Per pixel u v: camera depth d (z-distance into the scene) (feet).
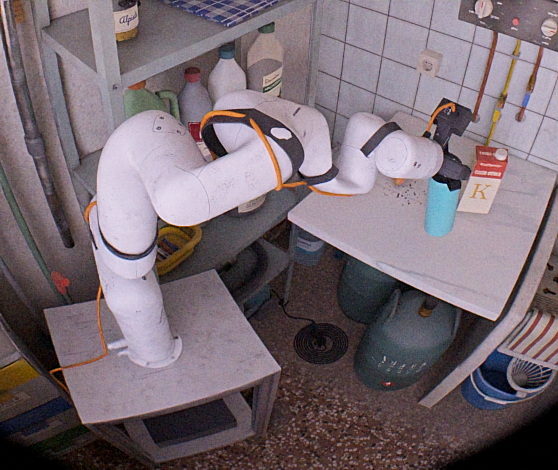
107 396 1.976
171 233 4.024
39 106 3.142
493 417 3.046
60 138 3.289
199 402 2.107
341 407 3.729
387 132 2.312
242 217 4.295
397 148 2.224
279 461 2.980
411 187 3.869
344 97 5.578
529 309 2.449
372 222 3.502
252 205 4.239
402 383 3.570
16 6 2.761
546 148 3.879
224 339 2.562
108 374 2.157
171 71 4.102
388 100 5.145
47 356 3.611
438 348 3.303
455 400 3.508
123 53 2.650
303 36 5.588
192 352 2.435
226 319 2.734
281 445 3.219
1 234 3.032
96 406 1.876
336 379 4.164
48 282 3.238
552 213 3.274
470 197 3.442
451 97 4.572
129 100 2.939
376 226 3.455
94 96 3.520
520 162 4.020
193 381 2.199
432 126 4.728
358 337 4.791
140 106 2.948
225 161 1.650
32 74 3.043
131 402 1.965
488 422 2.994
